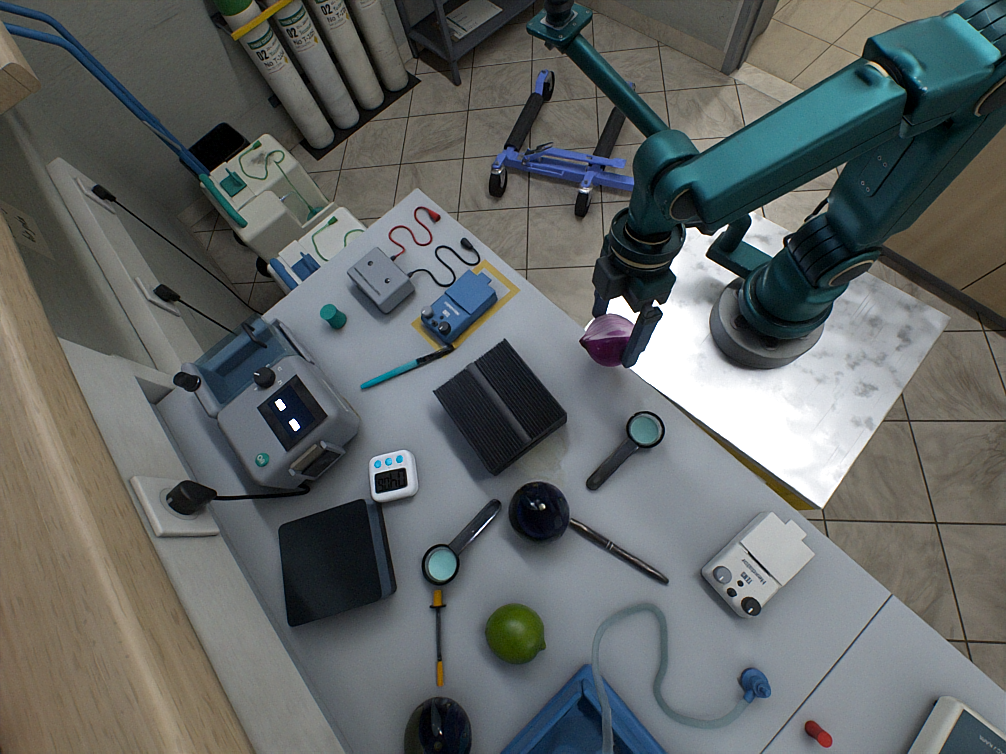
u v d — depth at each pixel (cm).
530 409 56.9
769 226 72.0
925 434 133.2
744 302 58.2
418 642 53.9
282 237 129.9
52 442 17.5
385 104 220.8
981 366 137.4
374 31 194.0
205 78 175.9
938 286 147.4
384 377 66.3
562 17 47.9
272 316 74.5
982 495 125.3
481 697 50.9
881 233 39.1
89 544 15.6
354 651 54.6
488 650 52.5
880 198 36.2
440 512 59.0
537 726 45.8
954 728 41.2
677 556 53.0
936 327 62.4
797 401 61.8
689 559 52.7
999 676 110.7
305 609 52.1
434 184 197.8
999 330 140.4
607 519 55.6
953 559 121.1
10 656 14.5
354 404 66.5
